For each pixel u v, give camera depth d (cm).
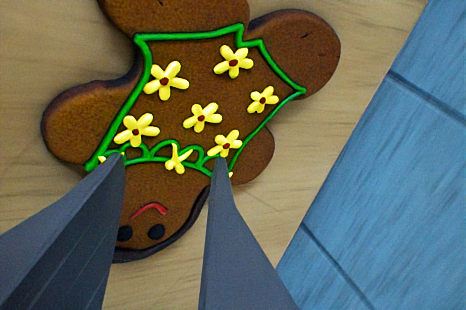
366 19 19.3
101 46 14.1
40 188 16.3
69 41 13.6
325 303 33.0
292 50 17.2
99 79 14.8
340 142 24.1
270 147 20.2
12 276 8.8
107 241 12.9
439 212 25.8
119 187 13.6
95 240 12.1
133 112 15.3
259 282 8.7
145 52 14.0
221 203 11.2
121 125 15.4
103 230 12.5
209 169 19.1
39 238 9.8
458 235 25.0
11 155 14.9
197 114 16.6
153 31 13.9
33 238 9.8
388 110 28.4
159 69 14.6
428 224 26.4
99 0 12.8
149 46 14.1
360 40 19.9
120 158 13.6
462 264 24.9
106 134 15.3
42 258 9.4
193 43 14.8
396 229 28.1
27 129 14.6
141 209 18.4
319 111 21.6
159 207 18.8
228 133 18.3
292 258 35.8
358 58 20.6
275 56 17.0
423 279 26.7
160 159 17.1
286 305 8.2
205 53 15.3
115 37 14.2
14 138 14.6
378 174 29.1
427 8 26.3
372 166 29.4
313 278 34.0
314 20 16.9
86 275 11.7
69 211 10.8
